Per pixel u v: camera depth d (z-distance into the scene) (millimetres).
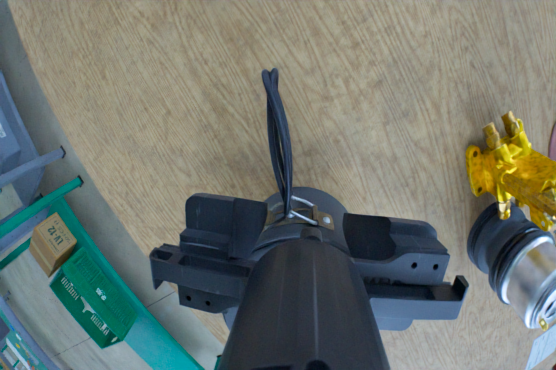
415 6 180
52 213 1262
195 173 263
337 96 218
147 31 213
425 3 178
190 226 122
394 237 107
